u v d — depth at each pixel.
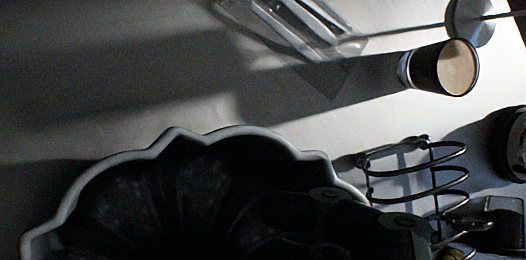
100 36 0.349
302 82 0.415
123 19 0.354
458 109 0.485
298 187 0.379
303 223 0.136
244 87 0.395
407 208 0.470
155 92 0.368
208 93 0.384
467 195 0.439
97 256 0.351
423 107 0.468
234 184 0.389
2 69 0.326
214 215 0.382
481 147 0.502
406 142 0.449
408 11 0.452
